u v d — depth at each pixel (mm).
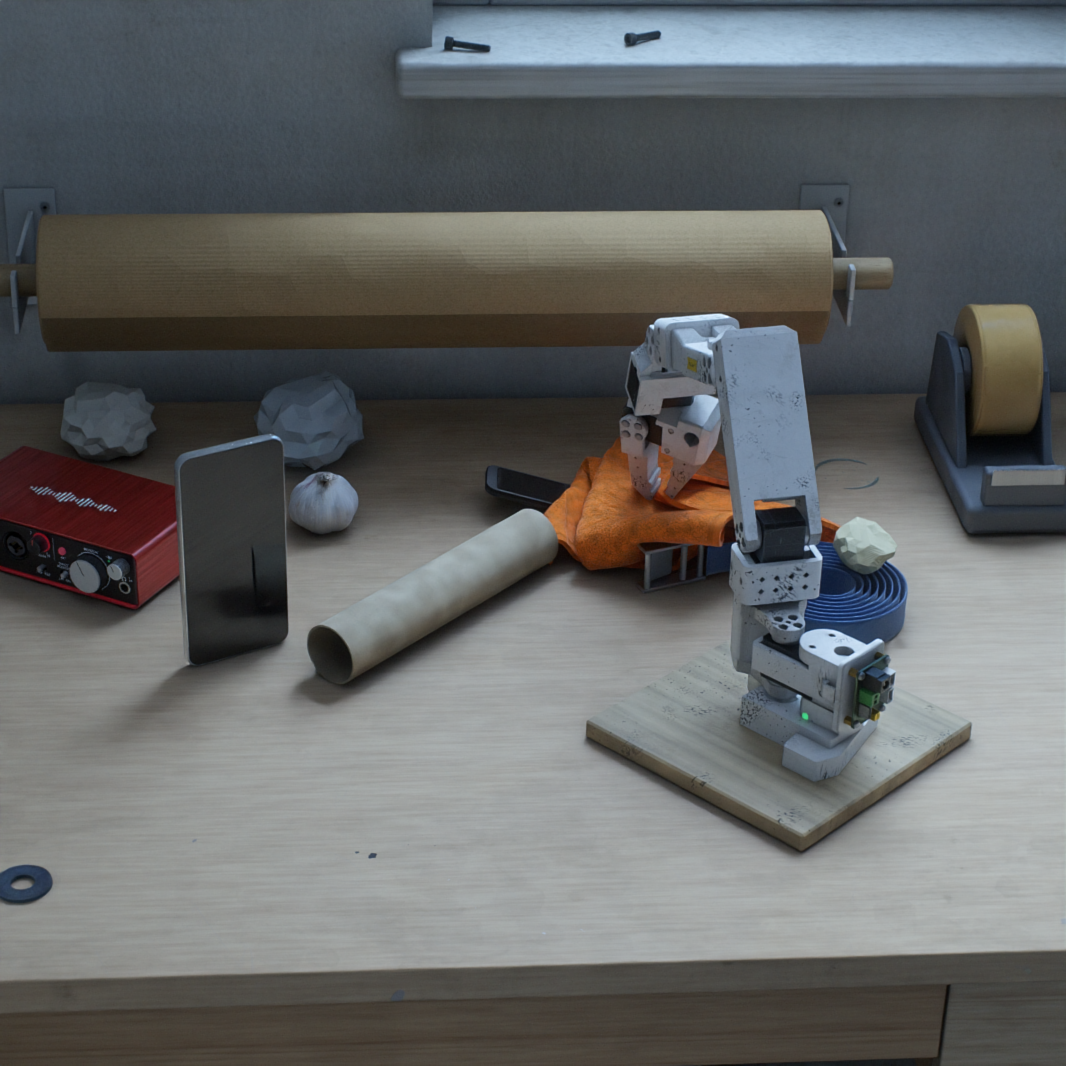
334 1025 1513
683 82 1954
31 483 1852
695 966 1462
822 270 1914
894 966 1473
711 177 2037
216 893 1505
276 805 1585
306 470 1984
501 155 2014
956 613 1815
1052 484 1899
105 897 1499
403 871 1528
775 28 2029
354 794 1598
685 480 1869
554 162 2020
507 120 2000
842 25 2040
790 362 1627
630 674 1732
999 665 1754
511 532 1815
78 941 1462
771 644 1623
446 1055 1532
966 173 2052
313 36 1954
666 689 1690
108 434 1963
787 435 1622
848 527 1806
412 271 1889
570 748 1650
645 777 1623
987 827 1584
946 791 1617
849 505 1955
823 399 2120
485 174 2021
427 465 1996
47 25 1934
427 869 1531
